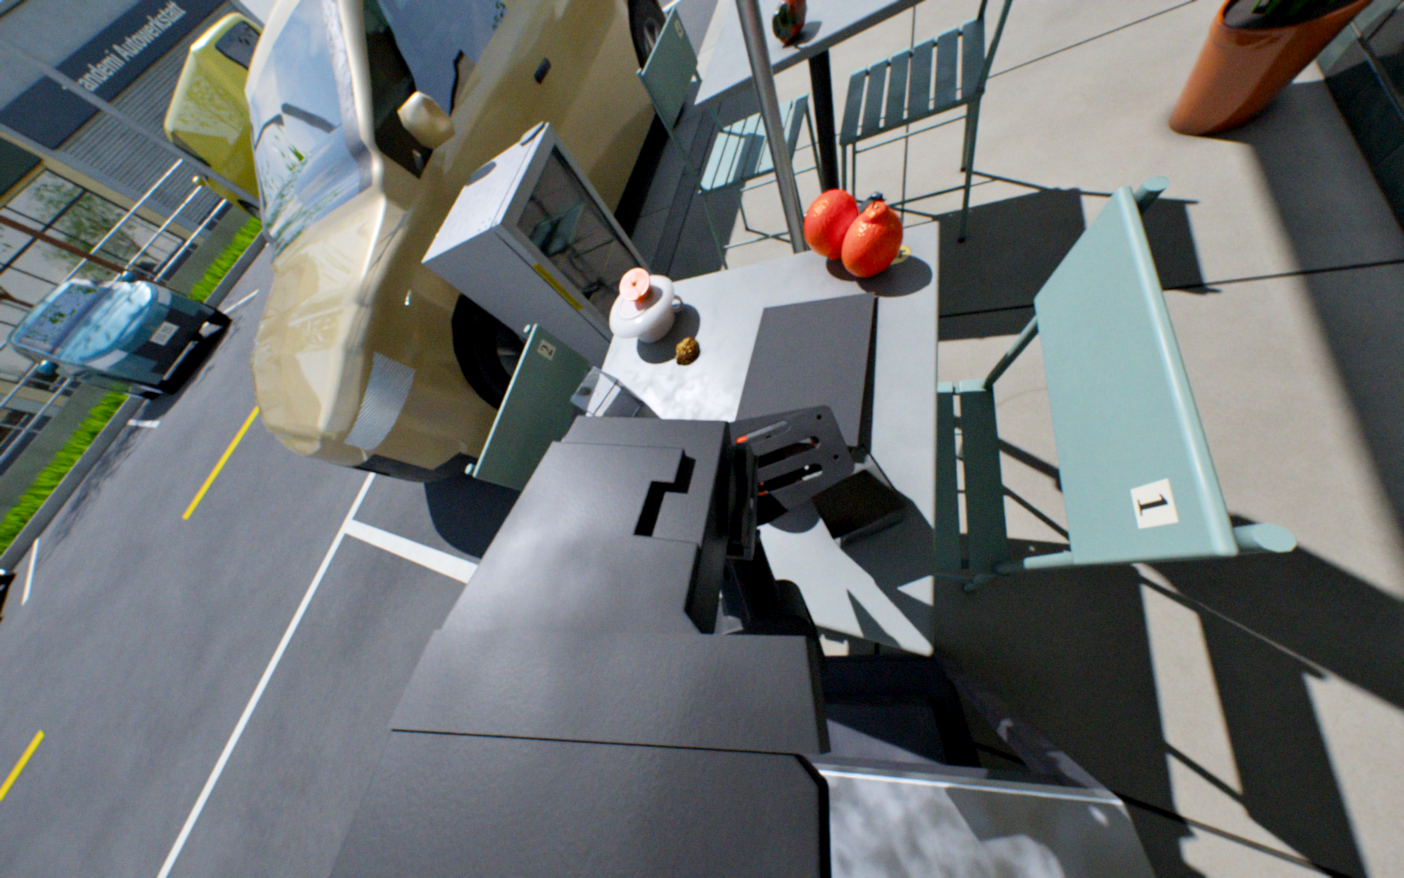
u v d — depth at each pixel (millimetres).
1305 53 853
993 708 413
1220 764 647
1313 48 845
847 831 278
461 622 59
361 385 1235
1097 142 1169
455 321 1493
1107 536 314
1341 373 754
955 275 1219
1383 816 565
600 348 1491
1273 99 951
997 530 558
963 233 1225
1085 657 767
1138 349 295
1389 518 663
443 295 1336
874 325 473
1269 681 656
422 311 1287
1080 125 1217
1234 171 971
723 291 631
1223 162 991
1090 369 349
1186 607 731
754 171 1200
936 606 912
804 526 417
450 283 1241
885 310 474
